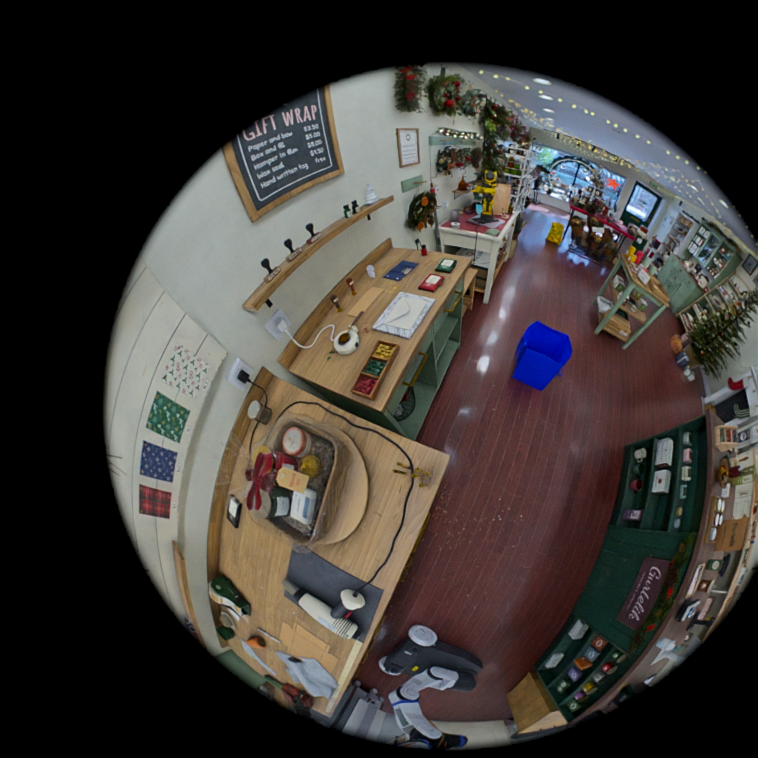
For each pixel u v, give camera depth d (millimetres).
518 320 1871
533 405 1576
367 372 688
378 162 496
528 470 1408
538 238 2591
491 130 764
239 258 307
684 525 592
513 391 1614
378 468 547
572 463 1418
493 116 567
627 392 1632
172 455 228
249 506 250
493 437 1491
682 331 2094
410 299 808
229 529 423
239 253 296
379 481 535
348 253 756
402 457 559
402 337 754
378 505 512
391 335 758
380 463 552
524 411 1559
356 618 371
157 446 168
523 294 2013
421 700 526
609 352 1787
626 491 1218
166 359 181
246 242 295
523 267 2211
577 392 1620
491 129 720
